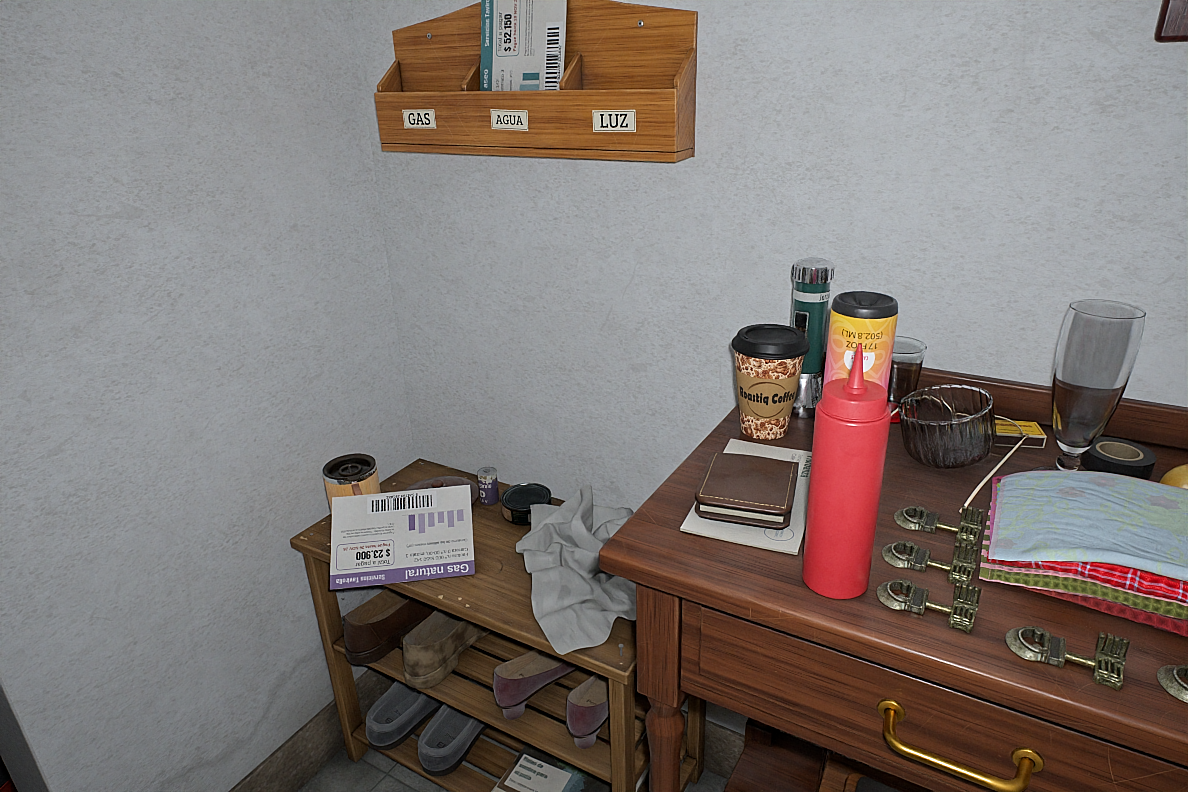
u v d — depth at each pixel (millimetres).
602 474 1261
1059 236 810
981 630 560
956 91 809
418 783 1373
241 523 1168
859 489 554
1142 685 508
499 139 1051
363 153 1246
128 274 955
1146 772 513
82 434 942
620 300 1119
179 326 1026
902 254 897
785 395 823
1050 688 508
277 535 1233
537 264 1172
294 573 1278
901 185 870
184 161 991
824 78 870
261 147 1084
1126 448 775
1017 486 709
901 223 885
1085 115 761
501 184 1152
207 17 984
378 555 1126
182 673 1125
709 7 906
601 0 962
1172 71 715
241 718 1235
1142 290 790
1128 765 517
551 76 1012
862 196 896
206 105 1004
